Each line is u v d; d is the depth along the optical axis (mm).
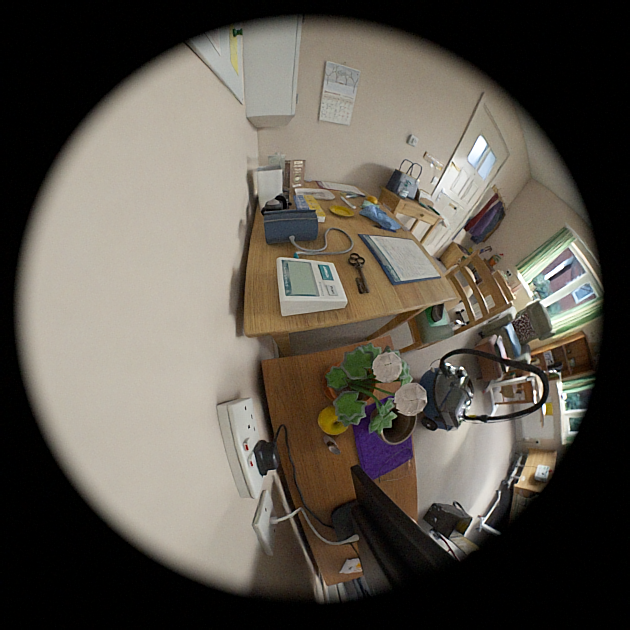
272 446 147
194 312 130
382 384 355
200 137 69
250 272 323
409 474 194
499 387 763
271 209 381
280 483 198
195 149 73
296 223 321
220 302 208
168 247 83
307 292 249
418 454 574
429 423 637
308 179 736
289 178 590
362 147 554
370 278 348
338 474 219
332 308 288
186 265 116
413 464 212
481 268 444
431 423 608
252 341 385
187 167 75
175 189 72
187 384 92
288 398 325
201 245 146
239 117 145
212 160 120
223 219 214
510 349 621
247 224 424
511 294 806
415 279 370
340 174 767
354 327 1085
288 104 171
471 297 1532
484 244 1268
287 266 265
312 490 189
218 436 103
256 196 596
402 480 186
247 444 113
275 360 369
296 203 475
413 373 930
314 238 368
